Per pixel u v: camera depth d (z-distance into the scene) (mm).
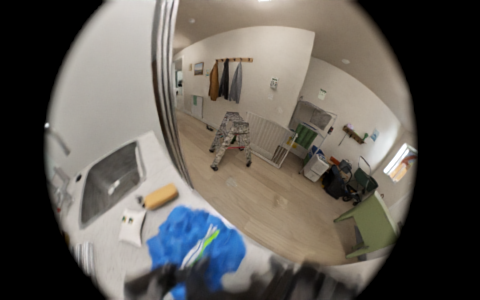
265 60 1036
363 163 784
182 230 123
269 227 820
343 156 1204
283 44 742
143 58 198
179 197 204
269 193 1196
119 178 280
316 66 965
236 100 1635
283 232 759
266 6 321
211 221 168
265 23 629
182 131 2122
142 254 69
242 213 947
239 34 971
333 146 1351
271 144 1664
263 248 630
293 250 566
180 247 92
